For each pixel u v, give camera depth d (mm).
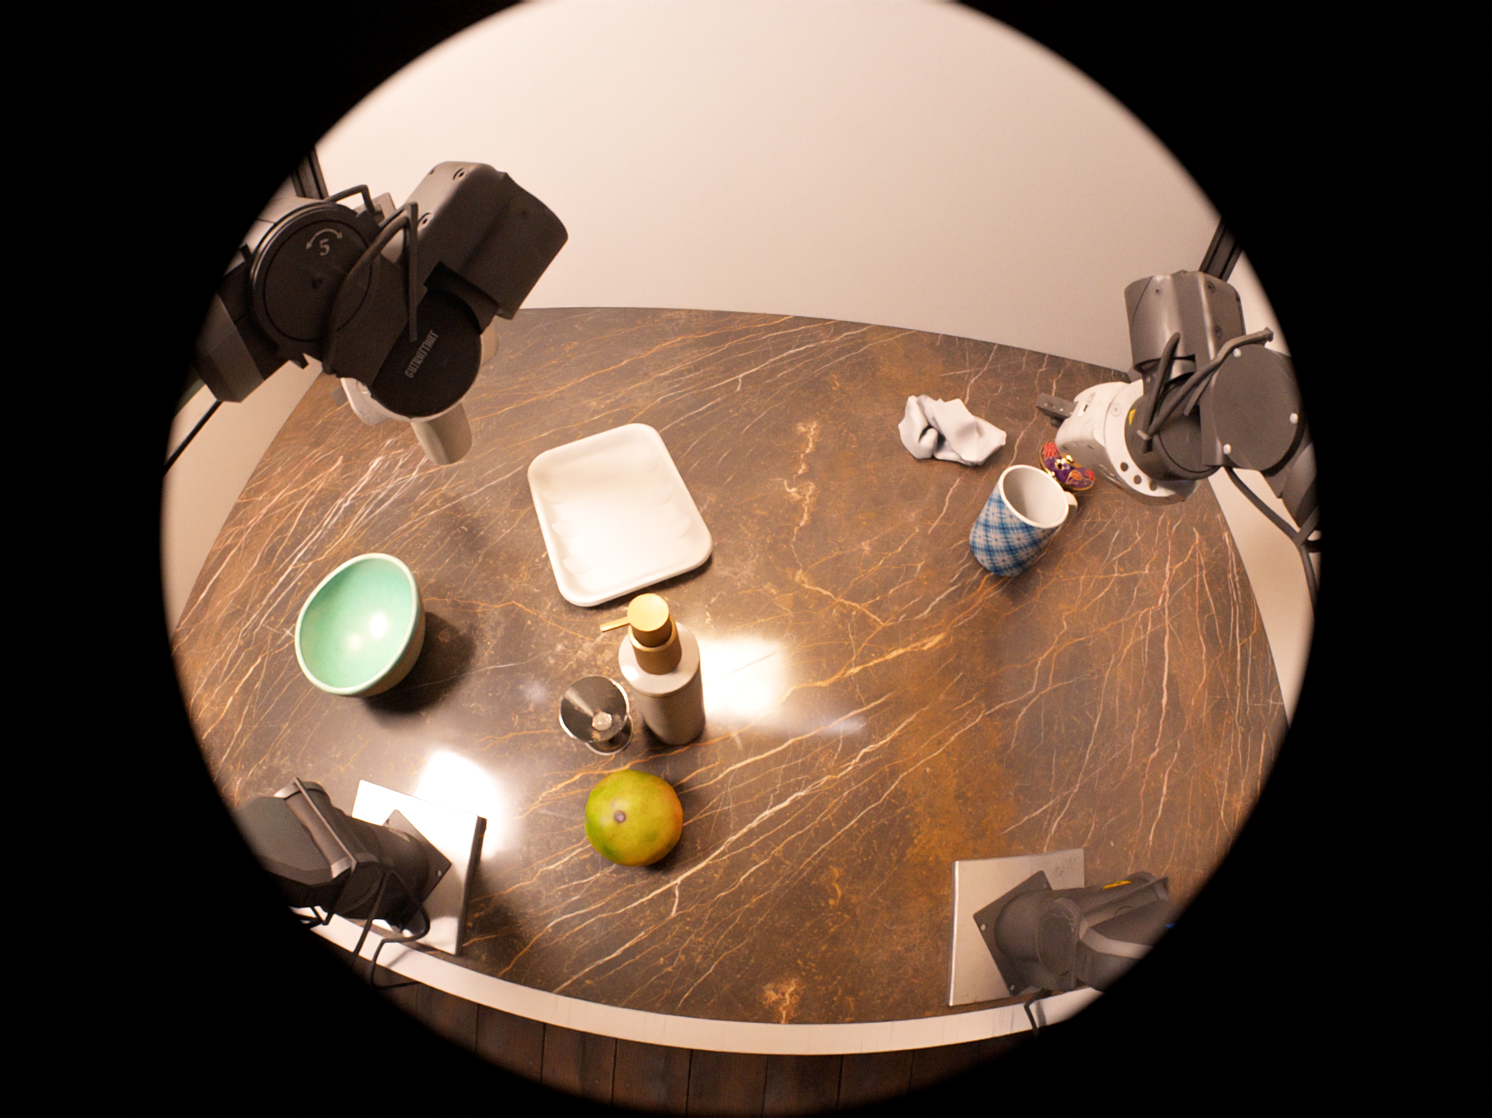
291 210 119
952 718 497
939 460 684
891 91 538
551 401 729
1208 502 669
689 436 694
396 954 344
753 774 468
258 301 121
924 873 415
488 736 475
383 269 160
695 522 597
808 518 626
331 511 618
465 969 349
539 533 606
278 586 550
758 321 842
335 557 578
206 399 531
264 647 502
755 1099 720
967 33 448
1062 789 451
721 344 805
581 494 635
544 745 474
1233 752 452
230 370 123
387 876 303
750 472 662
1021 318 796
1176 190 538
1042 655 533
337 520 610
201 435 533
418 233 171
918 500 646
